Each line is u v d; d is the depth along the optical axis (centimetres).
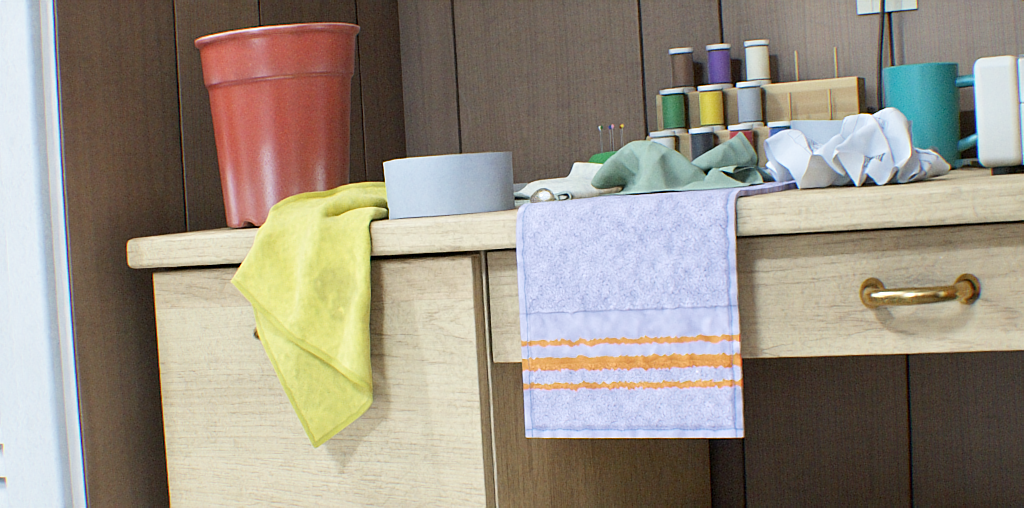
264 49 147.9
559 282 128.8
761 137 171.4
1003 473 170.0
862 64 175.0
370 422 141.3
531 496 143.6
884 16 173.4
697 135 171.6
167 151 161.6
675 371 124.4
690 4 184.3
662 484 171.2
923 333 119.3
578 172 166.1
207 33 168.0
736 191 122.8
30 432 150.2
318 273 138.0
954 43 169.8
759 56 175.3
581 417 128.4
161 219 160.4
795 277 123.9
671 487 173.5
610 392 127.1
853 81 169.7
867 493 177.7
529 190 155.7
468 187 139.6
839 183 130.6
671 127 176.8
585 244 127.5
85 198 150.3
